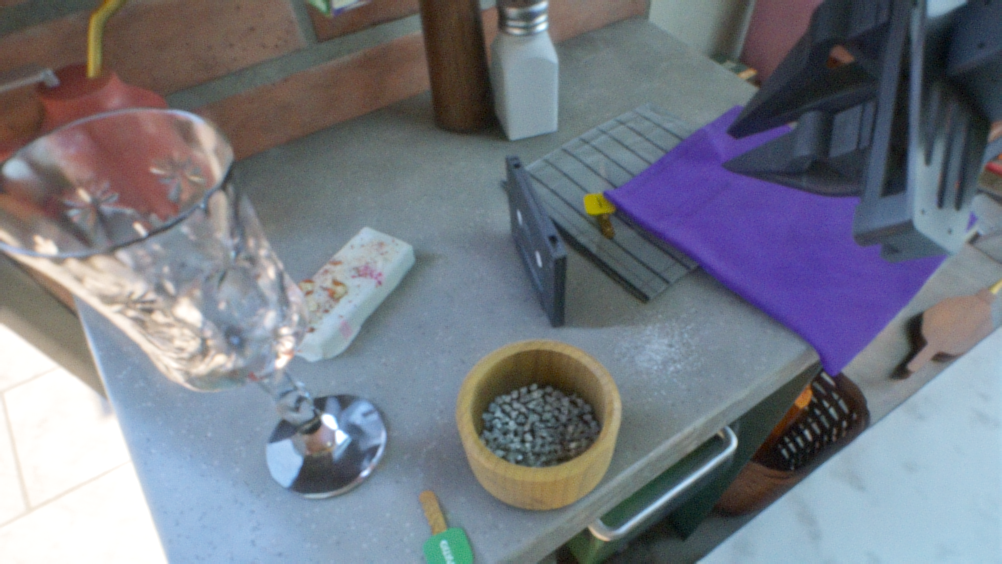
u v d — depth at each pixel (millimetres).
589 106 486
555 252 302
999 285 1563
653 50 537
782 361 344
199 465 304
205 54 383
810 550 361
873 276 375
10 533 1199
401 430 316
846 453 398
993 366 439
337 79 449
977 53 194
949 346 1430
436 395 329
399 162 443
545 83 426
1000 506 378
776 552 360
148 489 296
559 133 465
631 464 306
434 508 290
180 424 317
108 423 1342
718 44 687
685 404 327
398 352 345
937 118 203
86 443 1313
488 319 359
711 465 424
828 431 1129
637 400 328
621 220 407
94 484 1260
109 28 345
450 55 409
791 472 969
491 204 418
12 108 344
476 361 342
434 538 281
